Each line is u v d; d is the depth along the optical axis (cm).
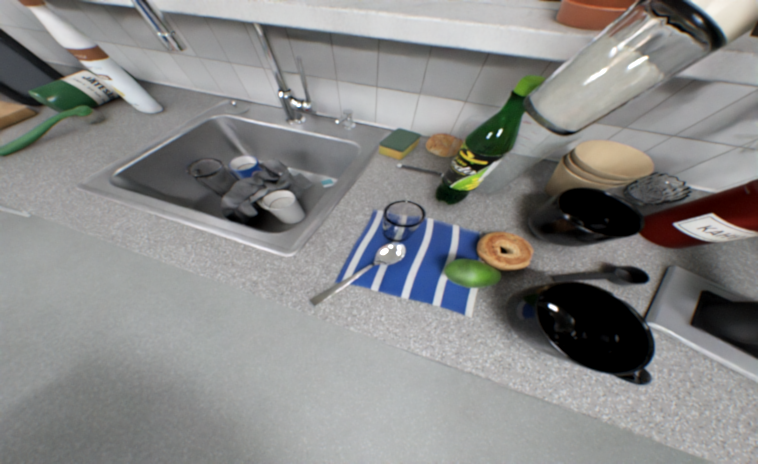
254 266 32.3
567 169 33.4
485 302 29.7
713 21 9.4
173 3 32.6
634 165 32.7
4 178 41.7
